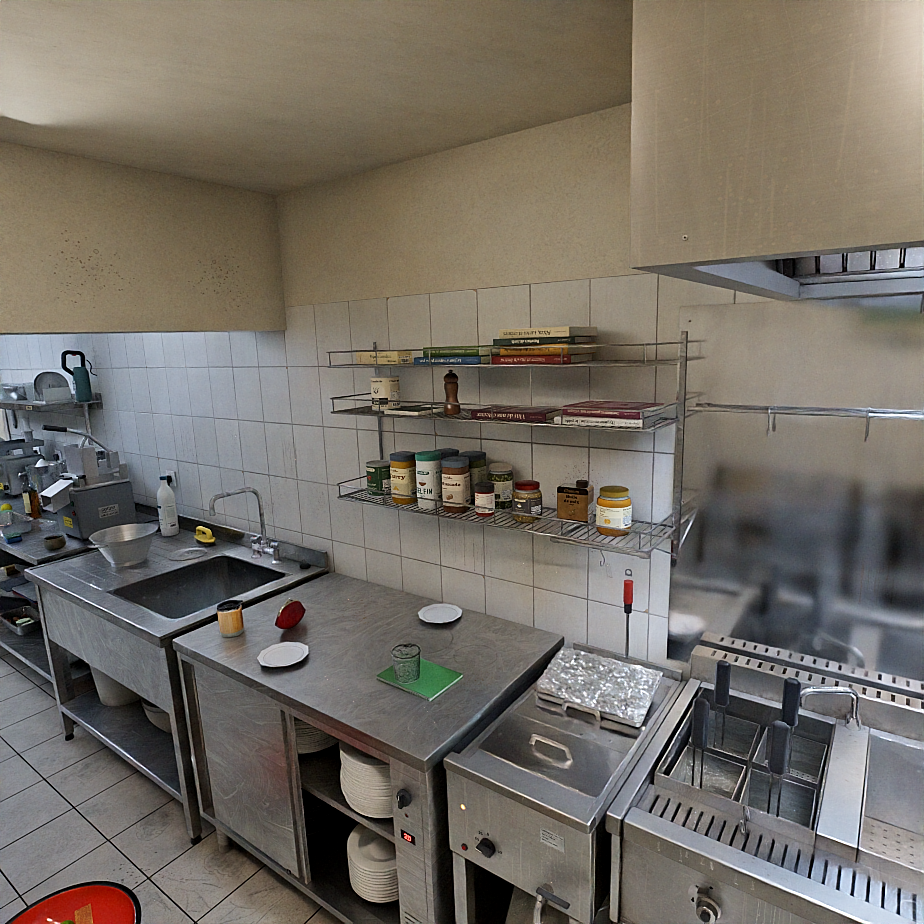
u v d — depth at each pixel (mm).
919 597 1434
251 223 2400
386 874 1777
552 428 1931
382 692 1721
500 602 2178
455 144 1919
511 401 2001
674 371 1678
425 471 1975
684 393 1664
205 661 1963
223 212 2298
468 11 1140
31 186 1788
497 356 1717
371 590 2441
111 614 2260
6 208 1743
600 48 1304
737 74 577
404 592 2410
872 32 512
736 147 588
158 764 2432
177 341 3090
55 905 1923
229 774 2047
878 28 510
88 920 1910
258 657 1908
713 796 1280
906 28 499
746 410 1542
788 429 1536
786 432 1540
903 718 1431
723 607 1713
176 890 2081
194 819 2260
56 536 2999
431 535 2313
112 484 3151
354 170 2167
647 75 623
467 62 1352
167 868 2173
